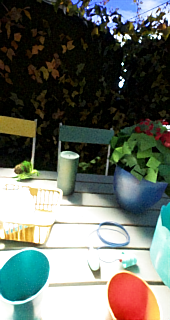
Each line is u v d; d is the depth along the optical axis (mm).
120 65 1959
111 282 270
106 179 762
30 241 407
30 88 1877
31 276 308
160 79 1906
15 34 1568
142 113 2147
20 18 1560
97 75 1921
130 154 470
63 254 403
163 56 1932
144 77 2026
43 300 263
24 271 301
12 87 1865
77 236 453
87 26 1768
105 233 477
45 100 1868
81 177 744
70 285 358
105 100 2032
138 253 437
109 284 265
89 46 1802
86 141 1227
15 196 448
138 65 1849
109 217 537
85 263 392
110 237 467
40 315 283
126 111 2084
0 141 1931
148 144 434
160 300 353
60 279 355
